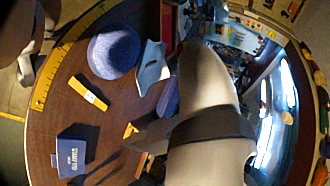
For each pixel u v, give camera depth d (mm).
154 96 385
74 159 81
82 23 55
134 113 294
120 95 215
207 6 588
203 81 51
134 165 367
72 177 69
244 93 3592
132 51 110
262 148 1354
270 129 1348
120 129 244
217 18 672
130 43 100
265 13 755
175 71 495
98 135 165
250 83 2795
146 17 174
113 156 224
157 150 82
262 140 1521
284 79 1104
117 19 111
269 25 624
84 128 123
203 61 56
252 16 705
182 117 55
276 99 1370
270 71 1750
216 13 614
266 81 1976
